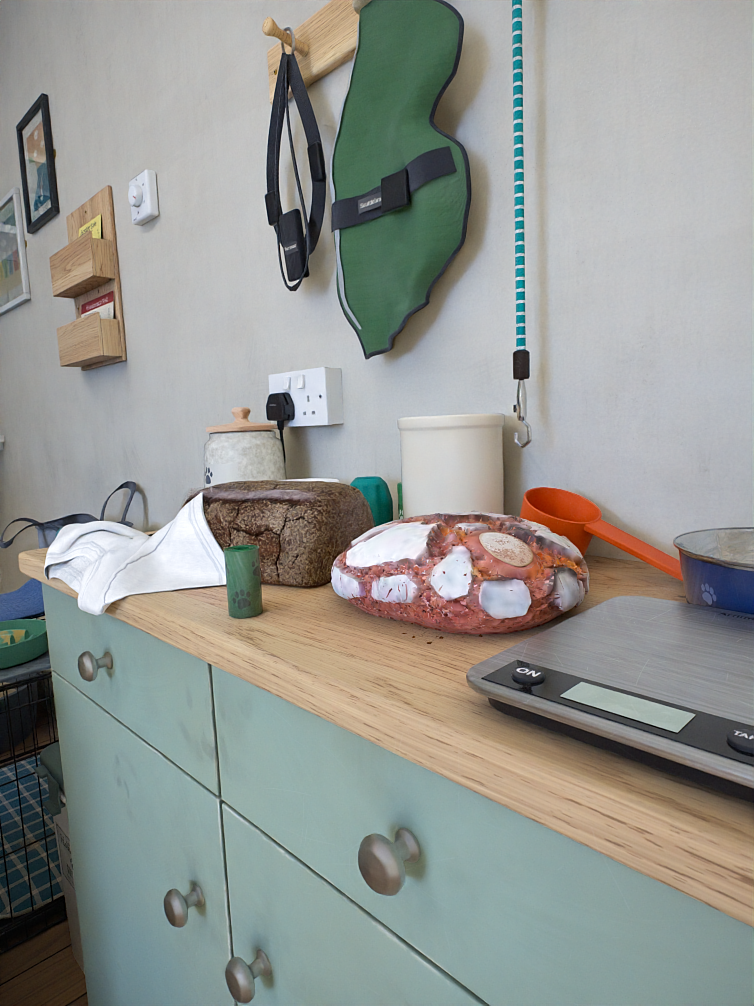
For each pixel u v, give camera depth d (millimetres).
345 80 885
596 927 296
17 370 2144
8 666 1273
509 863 329
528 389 733
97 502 1754
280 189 1016
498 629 446
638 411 644
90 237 1429
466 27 736
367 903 422
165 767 641
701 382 598
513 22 633
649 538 651
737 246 563
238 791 535
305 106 875
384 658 419
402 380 874
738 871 224
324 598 570
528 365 671
